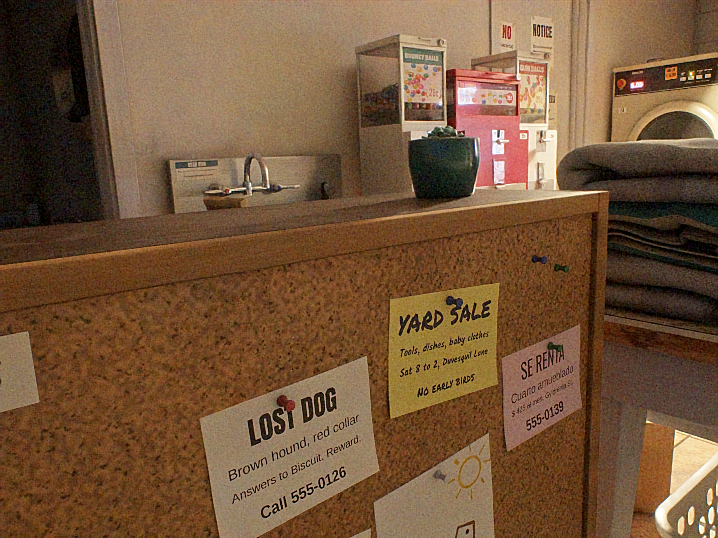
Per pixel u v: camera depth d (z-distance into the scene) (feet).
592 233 2.111
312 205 2.049
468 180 2.114
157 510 1.186
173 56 6.145
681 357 2.392
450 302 1.649
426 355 1.634
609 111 11.733
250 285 1.257
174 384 1.176
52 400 1.035
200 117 6.411
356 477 1.507
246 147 6.803
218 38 6.429
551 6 10.539
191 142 6.382
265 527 1.344
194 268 1.146
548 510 2.164
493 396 1.861
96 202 8.259
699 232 2.404
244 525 1.312
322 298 1.384
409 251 1.546
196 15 6.245
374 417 1.540
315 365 1.395
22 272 0.958
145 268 1.085
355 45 7.603
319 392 1.409
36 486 1.036
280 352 1.327
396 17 7.976
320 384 1.408
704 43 13.562
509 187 7.782
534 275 1.921
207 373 1.219
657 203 2.565
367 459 1.531
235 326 1.247
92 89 5.827
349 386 1.466
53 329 1.021
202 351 1.205
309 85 7.238
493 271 1.782
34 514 1.039
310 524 1.446
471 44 8.973
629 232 2.605
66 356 1.040
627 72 11.184
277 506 1.365
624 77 11.243
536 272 1.926
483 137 7.327
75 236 1.388
